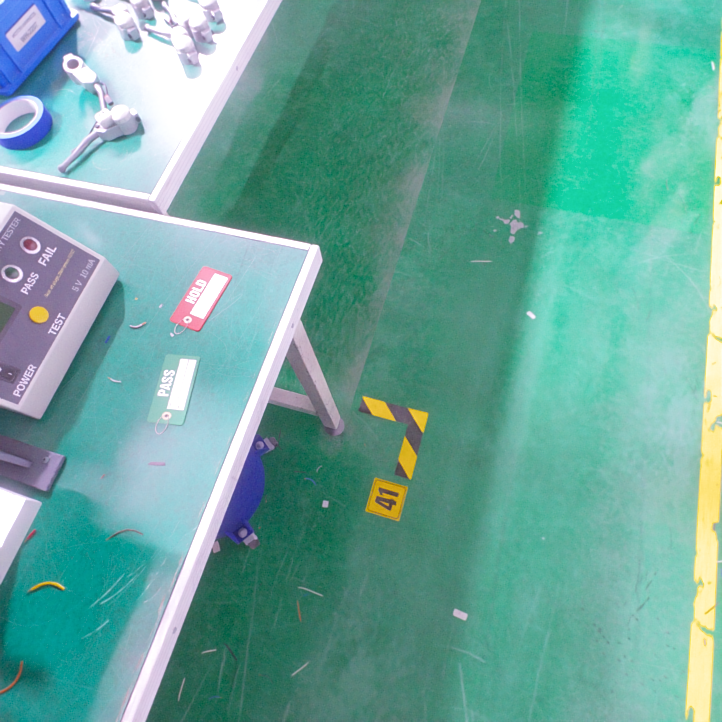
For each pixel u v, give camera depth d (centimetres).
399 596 120.2
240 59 83.4
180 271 65.7
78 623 49.8
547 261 152.3
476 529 124.4
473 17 200.1
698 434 127.7
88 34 88.4
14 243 56.1
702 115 168.4
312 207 170.0
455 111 180.8
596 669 110.2
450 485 129.3
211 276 64.7
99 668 48.0
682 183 158.4
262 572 125.6
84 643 49.0
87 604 50.4
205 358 60.2
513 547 121.8
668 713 105.7
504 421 134.4
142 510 53.7
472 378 140.1
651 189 158.7
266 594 123.5
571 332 142.4
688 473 124.2
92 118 79.5
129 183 72.9
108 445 57.0
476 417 135.6
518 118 176.3
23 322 56.1
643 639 111.4
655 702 106.7
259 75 199.5
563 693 109.1
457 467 130.9
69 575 51.7
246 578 125.4
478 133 175.5
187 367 59.8
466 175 168.6
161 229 68.8
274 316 61.5
